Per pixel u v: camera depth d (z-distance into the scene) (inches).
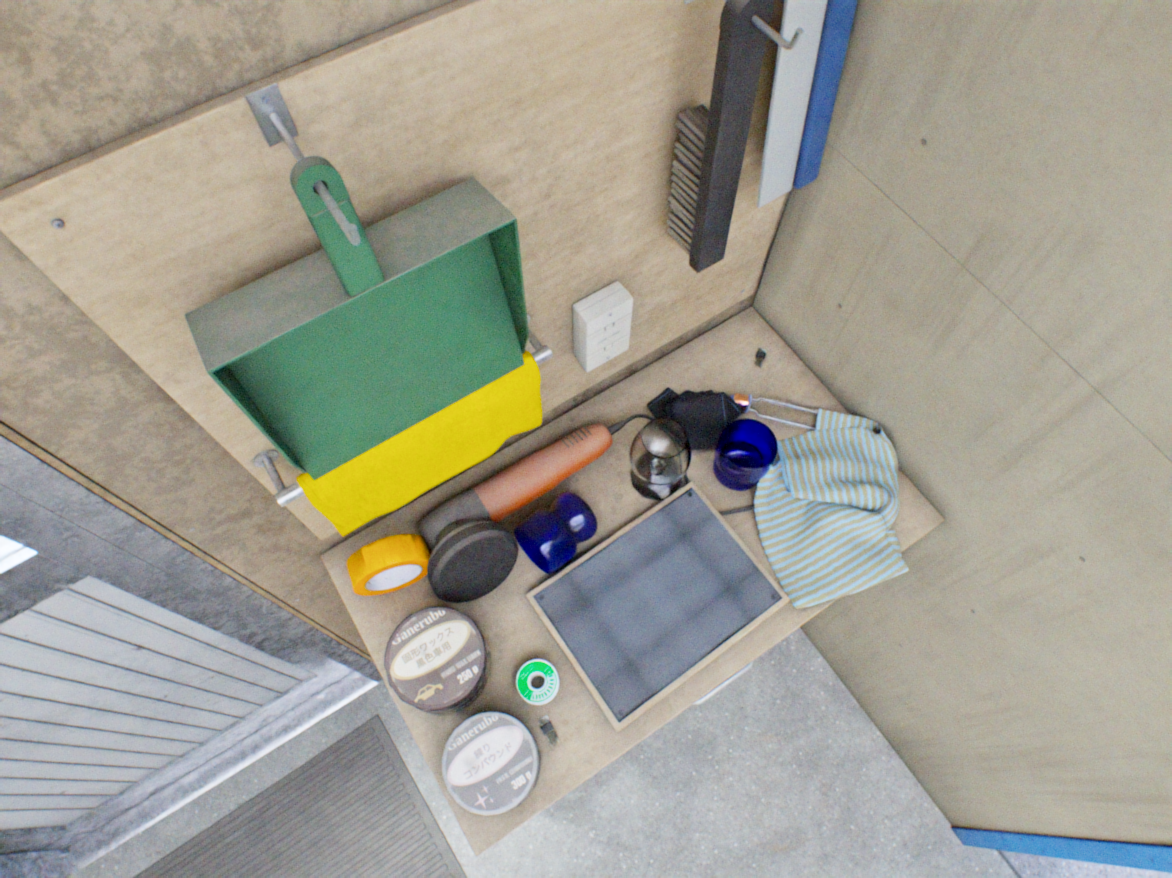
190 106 18.95
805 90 29.69
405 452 32.30
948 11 27.49
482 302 27.47
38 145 17.54
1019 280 30.92
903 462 44.72
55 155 17.95
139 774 62.02
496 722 36.24
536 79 24.06
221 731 64.95
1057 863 64.55
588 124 27.09
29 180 17.82
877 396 43.65
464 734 36.00
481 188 23.54
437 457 34.48
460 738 35.92
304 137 20.93
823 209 39.39
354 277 20.64
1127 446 30.36
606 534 43.35
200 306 23.49
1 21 15.21
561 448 43.27
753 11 22.91
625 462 45.36
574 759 38.04
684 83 28.29
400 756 68.58
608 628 39.98
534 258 31.64
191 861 64.58
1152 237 25.21
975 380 36.08
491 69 22.75
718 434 45.33
